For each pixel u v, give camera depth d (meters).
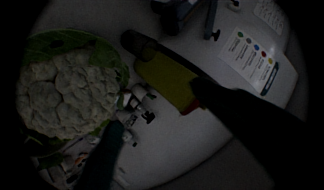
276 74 0.187
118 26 0.156
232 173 0.233
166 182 0.546
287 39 0.203
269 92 0.205
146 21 0.206
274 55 0.181
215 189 0.229
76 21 0.080
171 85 0.254
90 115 0.078
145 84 0.532
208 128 0.439
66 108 0.052
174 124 0.499
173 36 0.311
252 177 0.147
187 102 0.239
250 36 0.213
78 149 0.288
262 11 0.246
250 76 0.231
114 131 0.061
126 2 0.122
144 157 0.586
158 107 0.523
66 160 0.200
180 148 0.495
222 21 0.244
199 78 0.056
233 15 0.223
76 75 0.055
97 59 0.073
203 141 0.450
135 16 0.168
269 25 0.249
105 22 0.126
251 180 0.141
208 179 0.309
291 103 0.147
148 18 0.202
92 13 0.093
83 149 0.331
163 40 0.324
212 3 0.190
